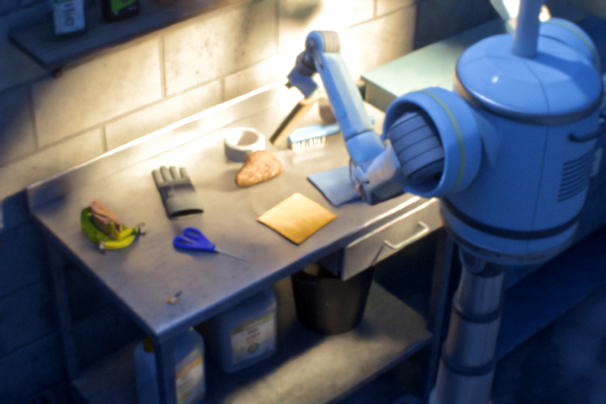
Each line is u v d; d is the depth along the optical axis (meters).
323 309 3.154
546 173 2.072
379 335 3.238
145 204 2.742
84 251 2.581
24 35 2.463
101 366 3.105
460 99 2.033
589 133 2.075
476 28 3.497
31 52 2.397
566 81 2.027
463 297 2.474
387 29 3.398
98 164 2.798
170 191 2.734
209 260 2.564
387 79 3.202
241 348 3.055
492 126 2.051
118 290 2.468
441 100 2.012
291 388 3.052
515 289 3.619
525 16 2.040
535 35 2.064
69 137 2.749
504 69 2.050
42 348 3.030
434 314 3.202
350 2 3.224
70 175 2.751
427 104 2.004
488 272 2.395
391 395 3.418
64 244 2.605
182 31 2.837
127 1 2.503
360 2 3.254
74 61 2.404
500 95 2.024
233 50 2.996
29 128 2.643
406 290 3.609
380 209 2.742
